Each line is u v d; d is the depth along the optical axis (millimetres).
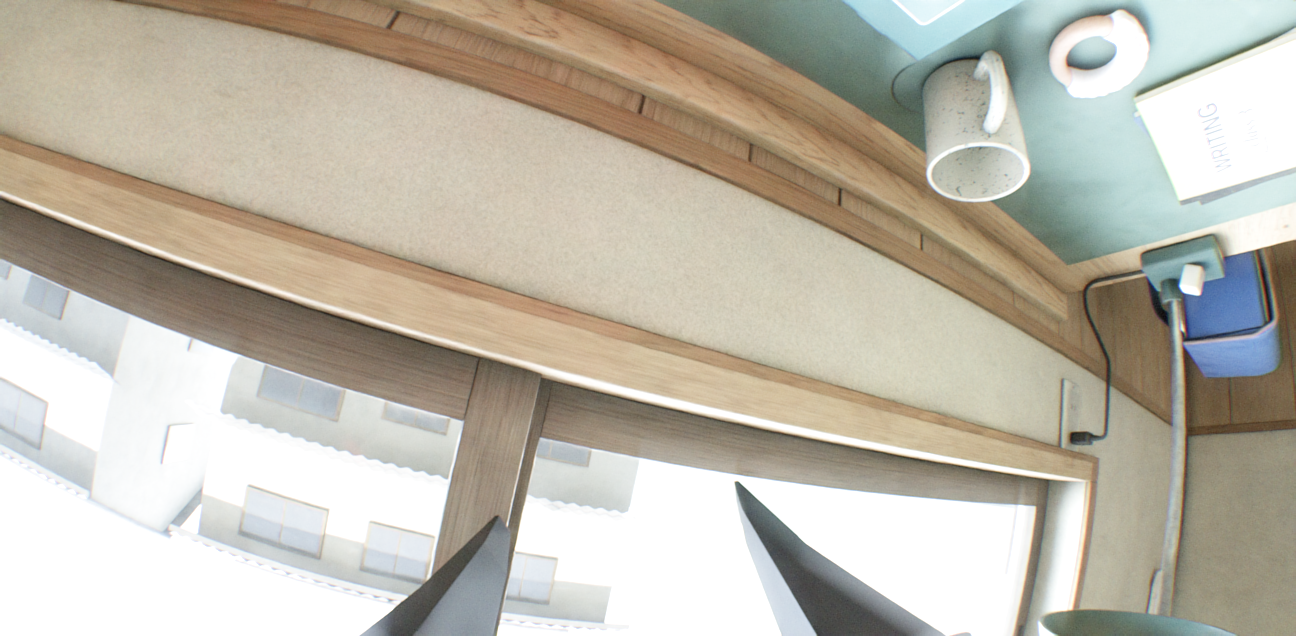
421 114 313
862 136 413
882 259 445
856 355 411
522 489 359
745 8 311
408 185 302
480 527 312
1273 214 249
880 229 442
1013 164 295
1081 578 526
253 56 272
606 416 393
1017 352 521
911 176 447
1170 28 179
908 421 411
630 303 344
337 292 267
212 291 272
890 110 369
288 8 280
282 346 286
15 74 186
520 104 340
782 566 100
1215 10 148
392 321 277
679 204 372
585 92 357
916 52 267
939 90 300
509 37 332
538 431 372
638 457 397
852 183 423
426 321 284
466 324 292
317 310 299
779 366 379
